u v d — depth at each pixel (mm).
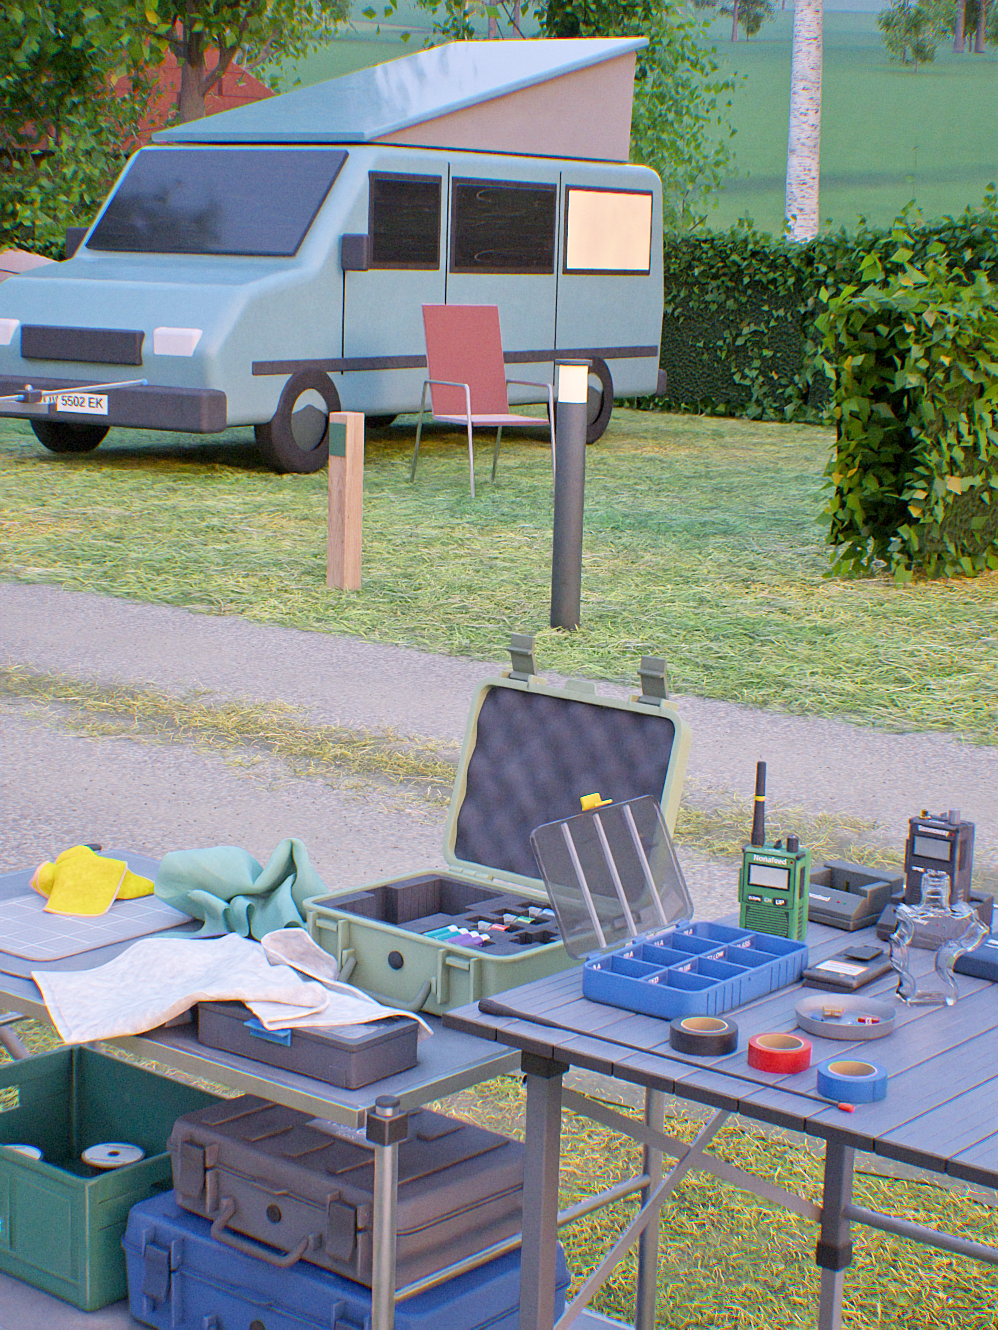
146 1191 2762
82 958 2716
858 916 2483
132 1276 2685
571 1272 3351
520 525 12115
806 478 15081
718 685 7854
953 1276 3351
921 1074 2057
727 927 2373
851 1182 2676
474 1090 4065
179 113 28438
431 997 2537
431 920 2609
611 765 2695
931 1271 3383
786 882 2396
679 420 19820
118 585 9752
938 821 2439
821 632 9009
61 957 2713
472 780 2824
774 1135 3888
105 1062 3113
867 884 2540
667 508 12968
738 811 6129
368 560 10628
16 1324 2689
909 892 2459
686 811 6062
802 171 21807
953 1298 3285
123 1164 3004
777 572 10559
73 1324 2694
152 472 14261
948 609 9679
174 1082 3027
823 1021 2171
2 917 2854
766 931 2414
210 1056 2405
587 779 2716
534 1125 2219
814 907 2508
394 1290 2314
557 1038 2123
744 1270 3372
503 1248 2447
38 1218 2757
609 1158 3778
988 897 2460
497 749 2799
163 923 2851
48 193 28451
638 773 2670
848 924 2479
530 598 9639
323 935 2635
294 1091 2319
